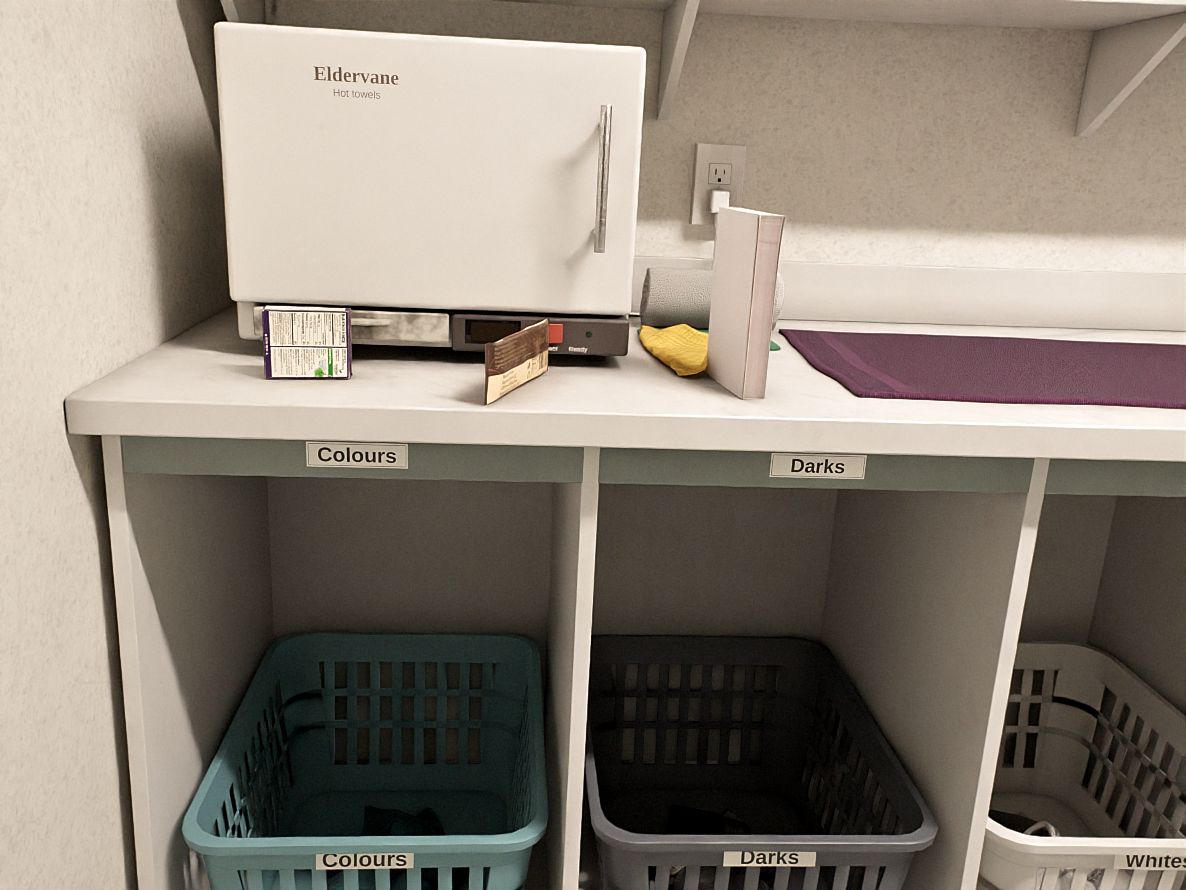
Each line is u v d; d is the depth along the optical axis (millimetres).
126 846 1152
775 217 1018
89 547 1022
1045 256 1623
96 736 1055
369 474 1030
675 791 1716
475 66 1076
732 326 1091
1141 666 1649
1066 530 1734
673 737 1800
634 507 1673
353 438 977
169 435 965
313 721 1652
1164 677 1594
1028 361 1322
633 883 1221
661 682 1686
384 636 1640
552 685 1520
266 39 1056
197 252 1347
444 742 1678
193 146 1323
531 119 1094
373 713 1661
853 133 1550
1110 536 1737
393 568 1676
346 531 1653
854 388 1113
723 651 1684
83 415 955
